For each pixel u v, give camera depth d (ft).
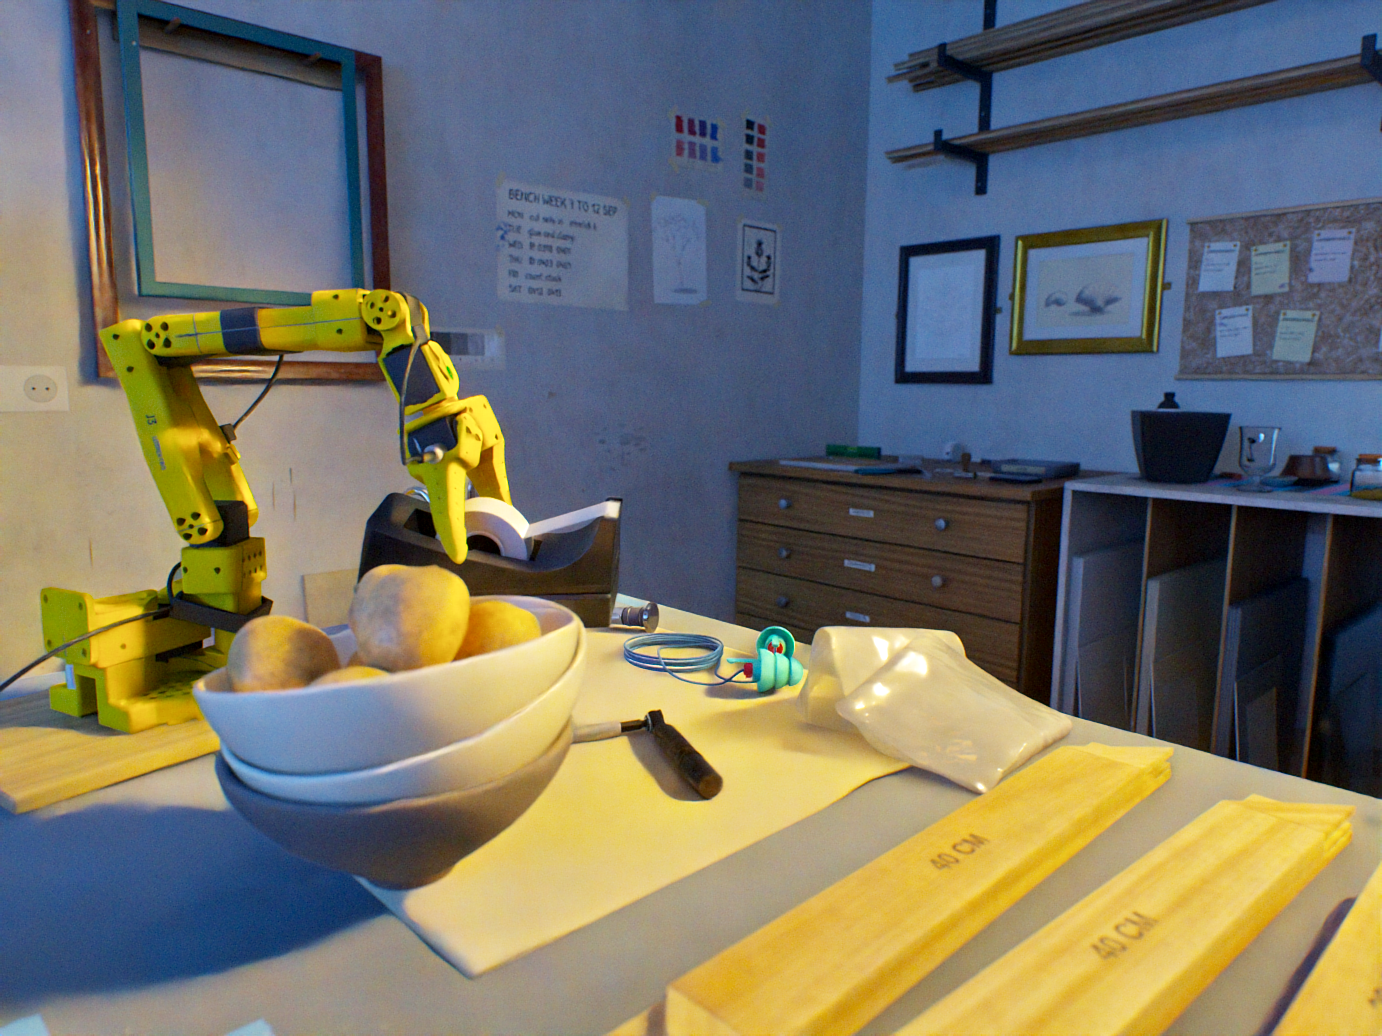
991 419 9.855
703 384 9.347
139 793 1.647
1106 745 1.911
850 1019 1.044
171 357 1.912
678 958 1.188
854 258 10.742
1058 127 8.688
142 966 1.162
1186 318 8.345
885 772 1.740
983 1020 0.990
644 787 1.678
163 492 1.884
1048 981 1.056
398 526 1.893
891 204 10.532
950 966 1.178
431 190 7.195
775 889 1.353
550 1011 1.086
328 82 6.552
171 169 5.994
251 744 1.127
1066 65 8.973
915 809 1.613
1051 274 9.204
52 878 1.365
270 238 6.442
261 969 1.158
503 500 2.039
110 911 1.281
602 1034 1.048
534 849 1.452
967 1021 0.988
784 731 1.953
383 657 1.239
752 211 9.554
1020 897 1.339
